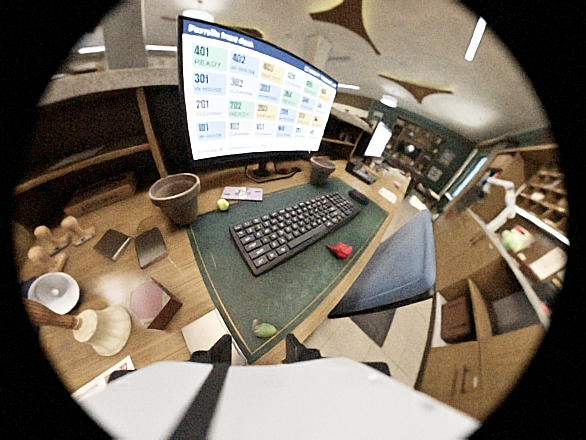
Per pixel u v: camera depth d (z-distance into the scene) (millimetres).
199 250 246
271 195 435
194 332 140
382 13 631
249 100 269
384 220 488
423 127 3329
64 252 115
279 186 488
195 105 205
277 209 360
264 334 158
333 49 1914
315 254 304
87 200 187
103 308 108
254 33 1604
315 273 269
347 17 856
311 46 1729
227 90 223
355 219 442
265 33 1681
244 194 401
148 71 132
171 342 126
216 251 255
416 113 3408
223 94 224
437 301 901
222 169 505
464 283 744
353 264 304
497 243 552
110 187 240
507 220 715
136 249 194
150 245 208
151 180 369
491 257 562
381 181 902
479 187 1181
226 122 276
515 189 648
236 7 894
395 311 908
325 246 328
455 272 901
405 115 3746
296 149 496
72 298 80
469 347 343
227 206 336
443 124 2859
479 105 1064
